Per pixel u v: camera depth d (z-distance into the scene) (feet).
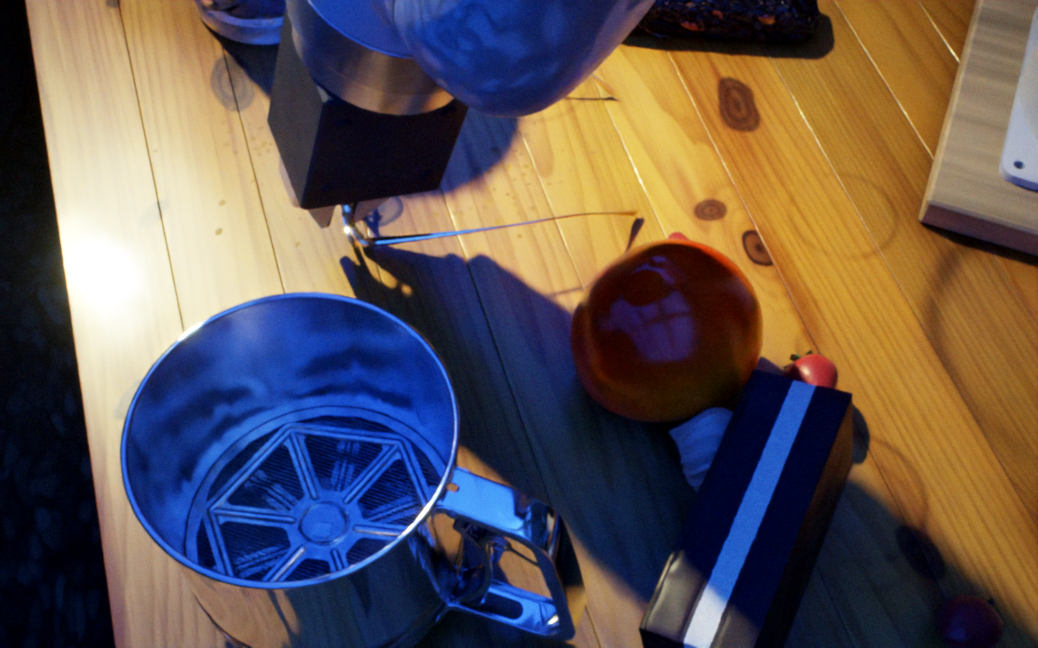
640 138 1.956
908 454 1.668
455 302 1.776
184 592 1.531
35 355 5.124
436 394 1.355
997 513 1.625
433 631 1.515
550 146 1.940
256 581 1.150
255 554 1.467
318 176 1.528
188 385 1.344
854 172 1.932
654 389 1.523
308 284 1.784
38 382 5.056
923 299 1.806
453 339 1.742
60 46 2.019
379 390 1.482
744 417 1.495
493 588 1.501
